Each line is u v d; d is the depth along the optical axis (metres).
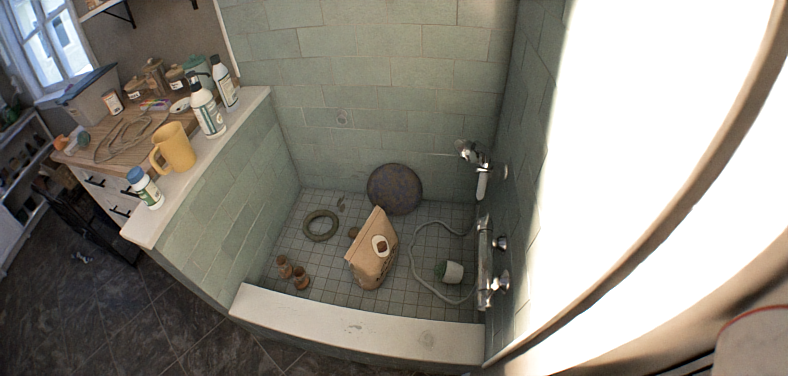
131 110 0.944
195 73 0.669
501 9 0.711
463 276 1.039
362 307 0.972
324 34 0.852
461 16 0.749
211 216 0.780
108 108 0.891
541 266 0.452
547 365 0.354
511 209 0.708
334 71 0.942
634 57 0.224
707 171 0.139
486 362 0.662
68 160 0.733
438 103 0.964
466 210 1.262
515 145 0.722
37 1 0.846
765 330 0.090
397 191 1.198
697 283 0.132
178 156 0.660
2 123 1.278
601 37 0.288
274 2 0.790
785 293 0.125
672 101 0.172
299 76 0.974
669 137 0.177
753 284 0.111
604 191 0.284
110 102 0.880
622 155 0.252
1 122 1.228
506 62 0.818
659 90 0.189
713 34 0.116
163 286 1.288
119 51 0.983
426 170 1.191
